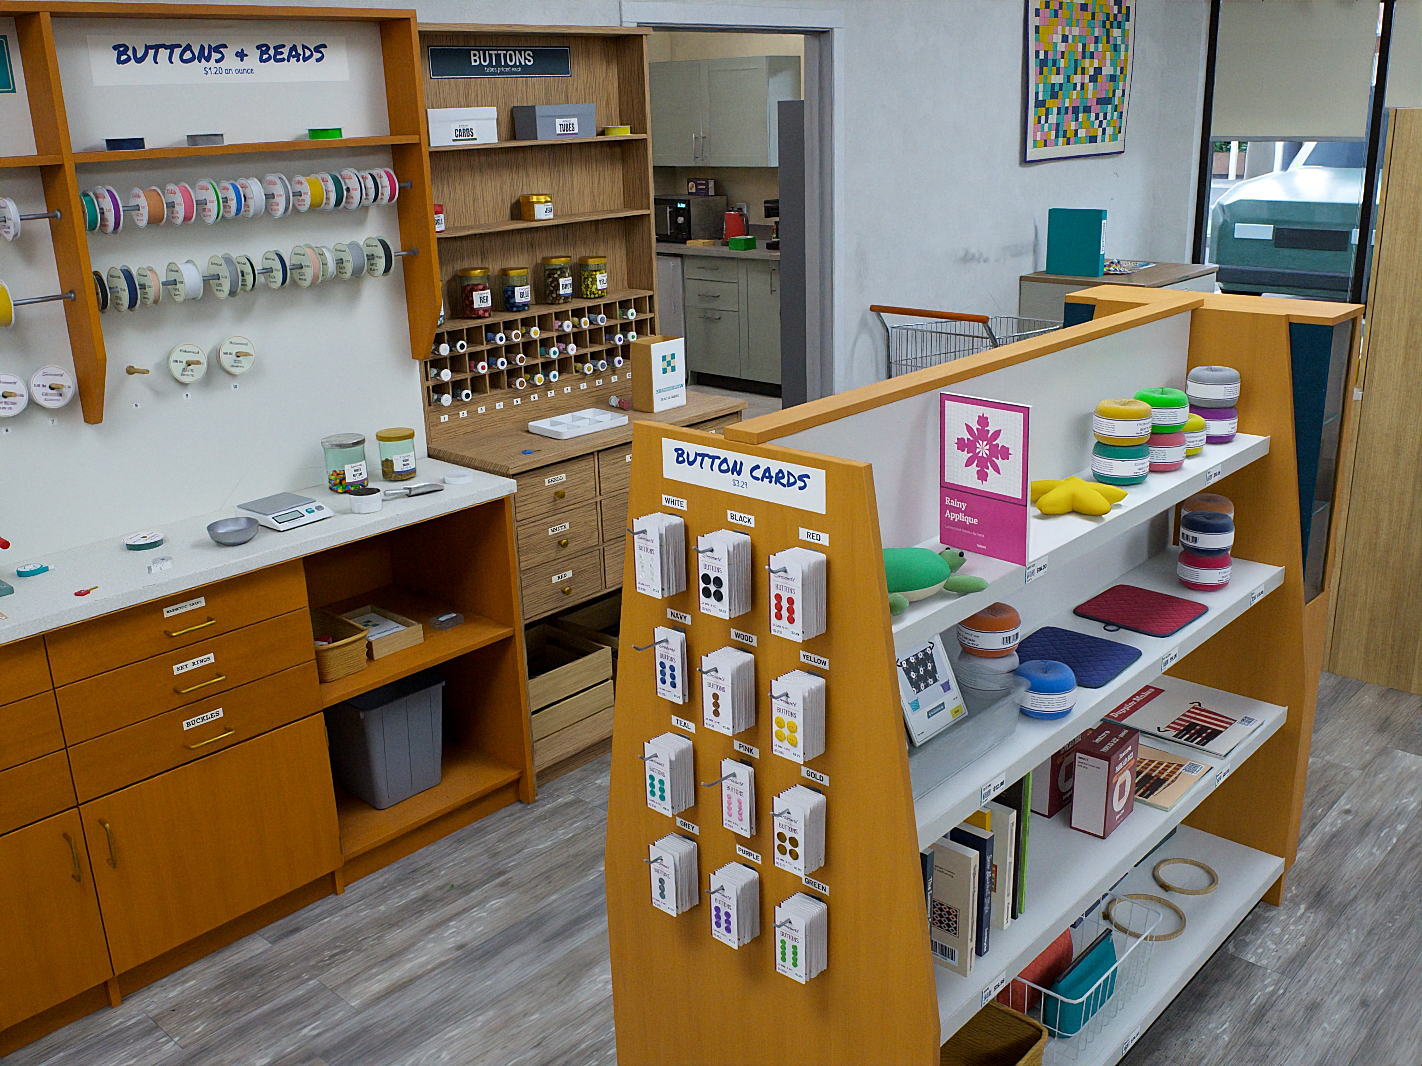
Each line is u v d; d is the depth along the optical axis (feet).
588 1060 8.587
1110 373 8.494
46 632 8.211
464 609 11.707
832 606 5.826
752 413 26.090
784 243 18.454
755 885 6.569
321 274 10.102
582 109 12.235
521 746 11.635
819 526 5.761
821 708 5.940
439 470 11.177
